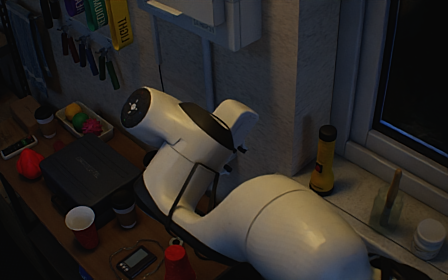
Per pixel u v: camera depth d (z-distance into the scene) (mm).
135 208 1346
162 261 1276
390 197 967
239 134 961
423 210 1082
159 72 1377
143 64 1439
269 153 1204
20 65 2192
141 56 1425
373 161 1157
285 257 488
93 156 1460
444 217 1061
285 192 545
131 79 1541
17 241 2267
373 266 557
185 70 1293
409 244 1012
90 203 1315
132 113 766
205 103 1301
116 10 1265
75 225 1301
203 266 1265
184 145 739
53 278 2073
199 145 735
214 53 1167
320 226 492
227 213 583
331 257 467
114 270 1258
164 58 1339
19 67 2412
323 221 498
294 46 967
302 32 952
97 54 1637
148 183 750
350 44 1039
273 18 970
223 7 931
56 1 1657
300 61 992
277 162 1198
